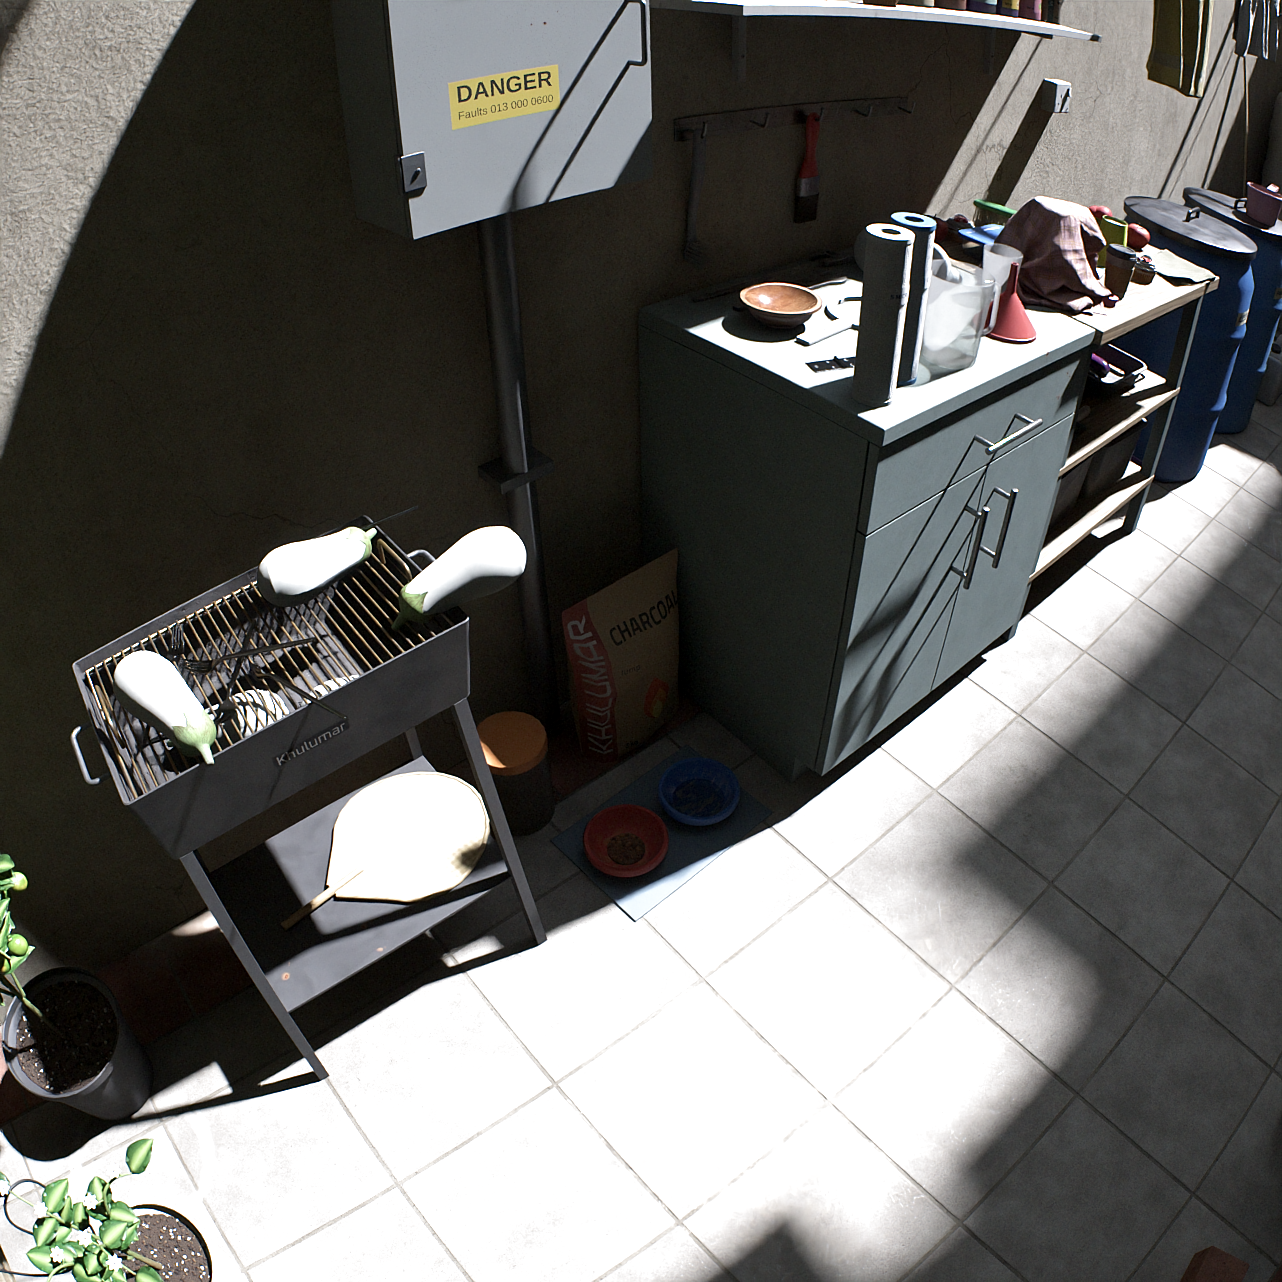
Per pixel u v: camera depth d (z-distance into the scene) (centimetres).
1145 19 190.5
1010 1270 107.1
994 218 181.8
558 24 91.9
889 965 148.3
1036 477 161.1
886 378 118.8
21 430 93.8
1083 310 150.8
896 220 110.5
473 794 152.3
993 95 171.1
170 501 114.0
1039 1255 108.0
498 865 142.7
